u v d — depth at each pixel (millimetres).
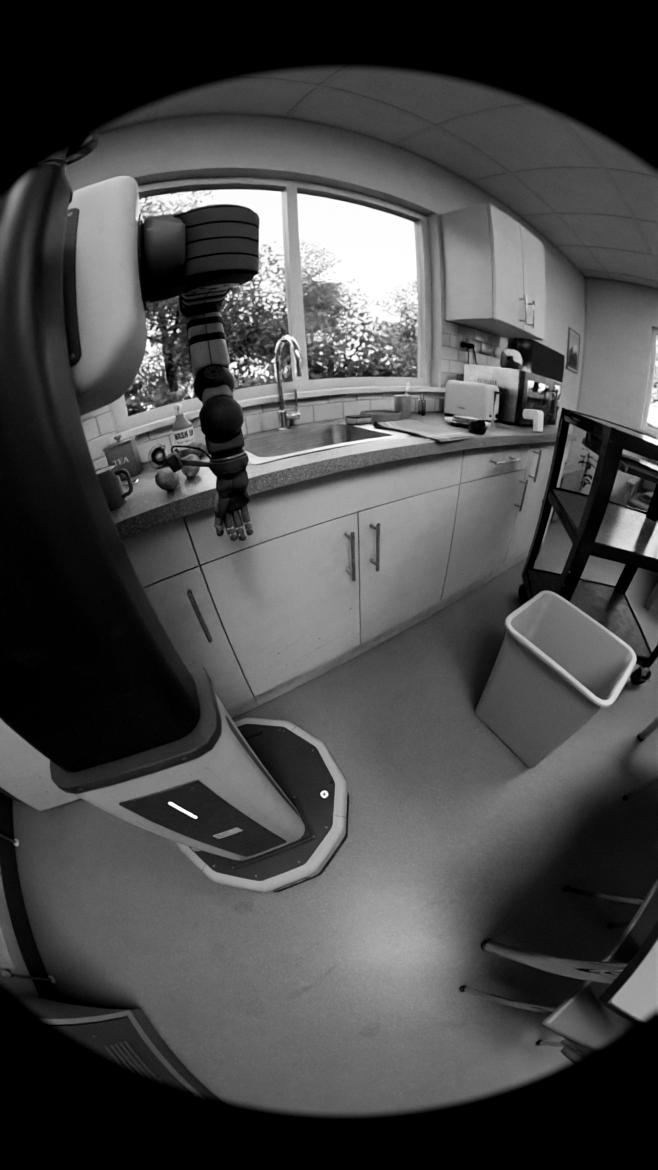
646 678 1037
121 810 241
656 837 521
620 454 635
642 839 545
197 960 418
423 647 1415
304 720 1149
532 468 1324
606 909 402
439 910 579
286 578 878
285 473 670
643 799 666
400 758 1008
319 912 601
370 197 685
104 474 525
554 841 674
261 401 1043
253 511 718
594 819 686
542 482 1457
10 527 100
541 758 838
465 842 744
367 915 590
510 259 822
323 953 490
